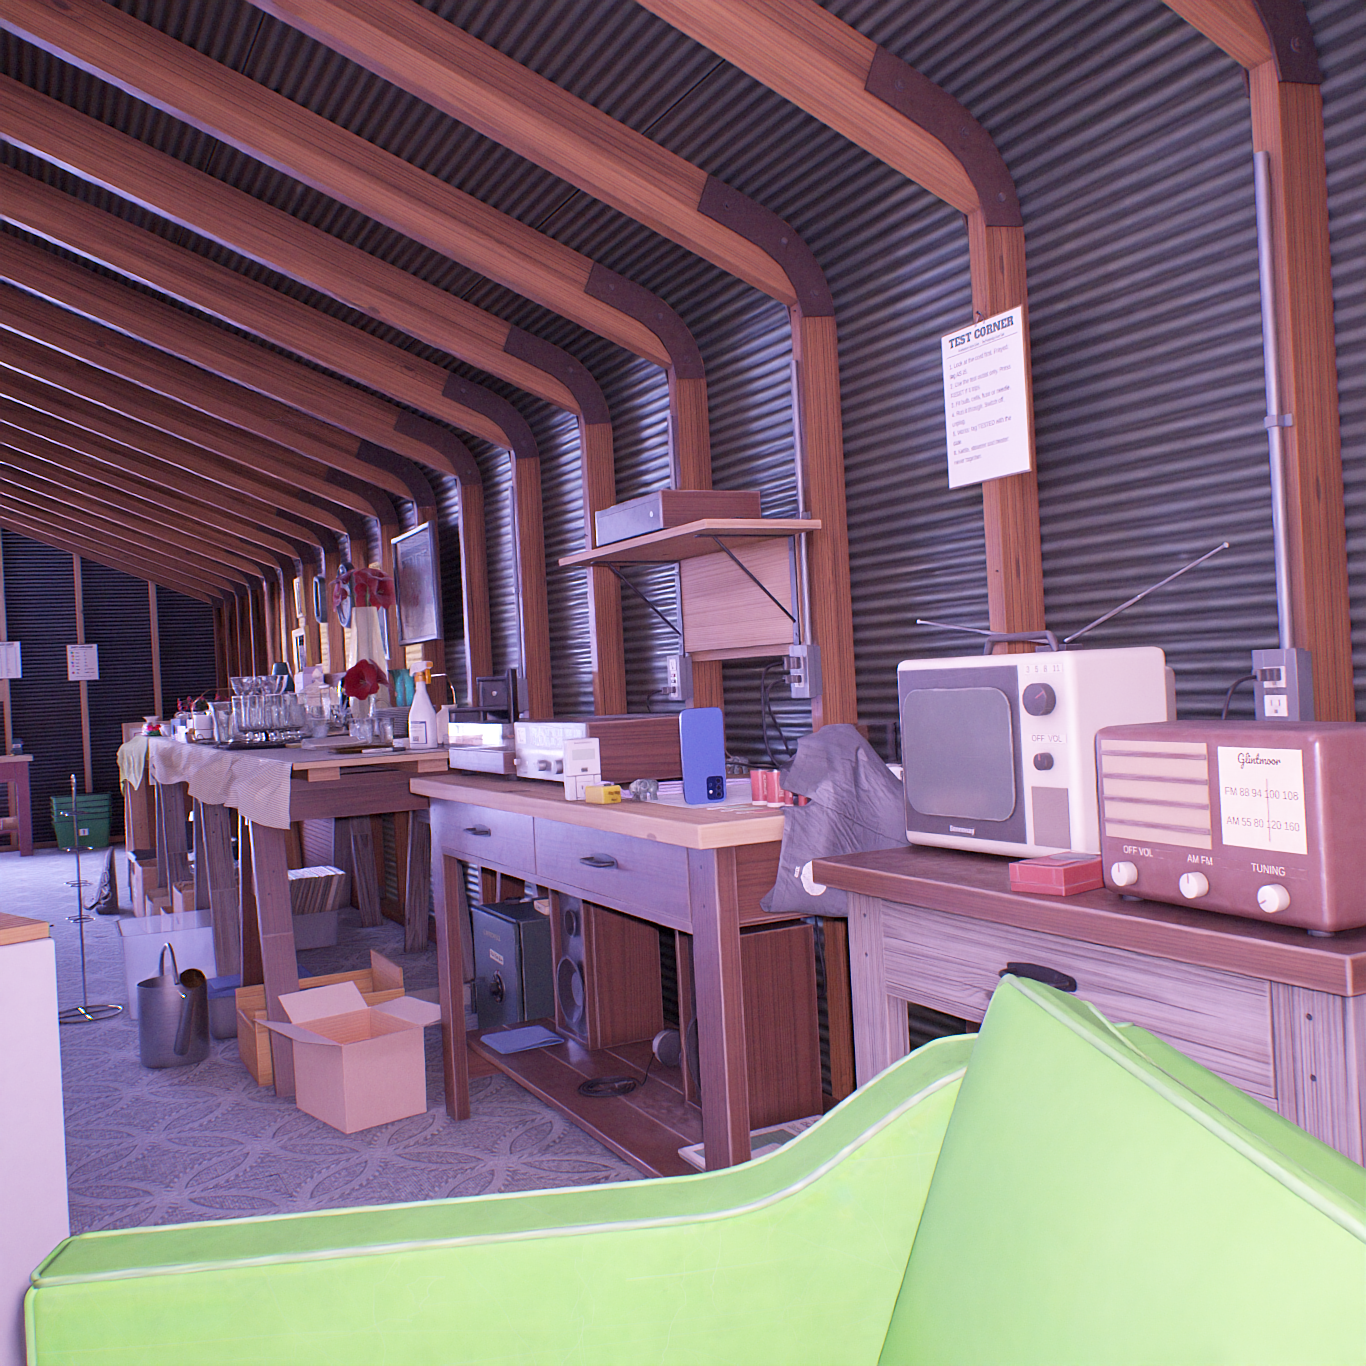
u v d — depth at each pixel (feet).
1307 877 4.179
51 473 25.406
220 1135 10.903
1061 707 5.737
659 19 7.779
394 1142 10.509
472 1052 11.081
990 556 7.838
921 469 8.865
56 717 34.716
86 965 18.397
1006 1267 2.427
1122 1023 3.513
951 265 8.483
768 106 8.265
